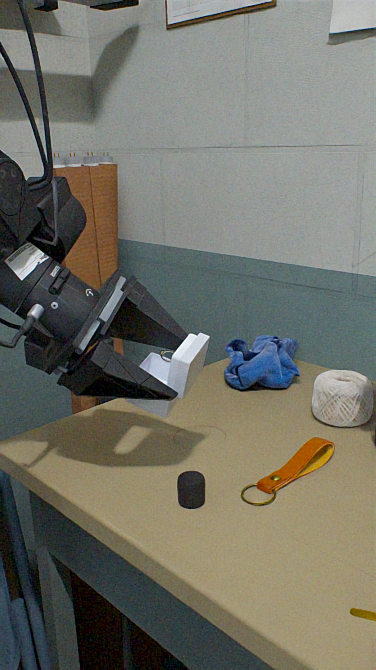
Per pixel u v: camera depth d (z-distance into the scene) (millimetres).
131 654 1156
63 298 550
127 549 546
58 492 622
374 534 538
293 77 862
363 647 420
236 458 674
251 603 462
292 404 807
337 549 520
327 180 861
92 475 647
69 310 552
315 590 474
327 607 456
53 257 596
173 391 571
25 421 1243
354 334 888
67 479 641
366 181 819
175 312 1167
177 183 1081
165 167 1094
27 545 1311
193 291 1116
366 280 853
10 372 1196
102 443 716
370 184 815
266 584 482
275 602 463
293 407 798
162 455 685
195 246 1085
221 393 848
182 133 1044
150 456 683
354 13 770
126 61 1104
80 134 1196
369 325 866
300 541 532
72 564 706
